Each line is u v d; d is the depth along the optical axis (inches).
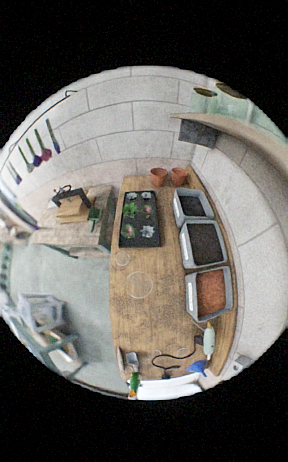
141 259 16.92
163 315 12.58
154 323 11.93
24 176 13.64
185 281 14.53
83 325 32.41
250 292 7.06
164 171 23.15
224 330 8.02
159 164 24.91
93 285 44.42
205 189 18.68
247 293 7.55
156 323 11.92
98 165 23.20
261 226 6.81
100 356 22.05
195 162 21.06
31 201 26.47
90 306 38.83
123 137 16.74
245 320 5.60
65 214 20.57
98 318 36.06
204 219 15.97
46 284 40.17
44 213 26.58
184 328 11.14
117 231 19.30
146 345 9.71
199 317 9.54
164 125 14.06
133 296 14.11
